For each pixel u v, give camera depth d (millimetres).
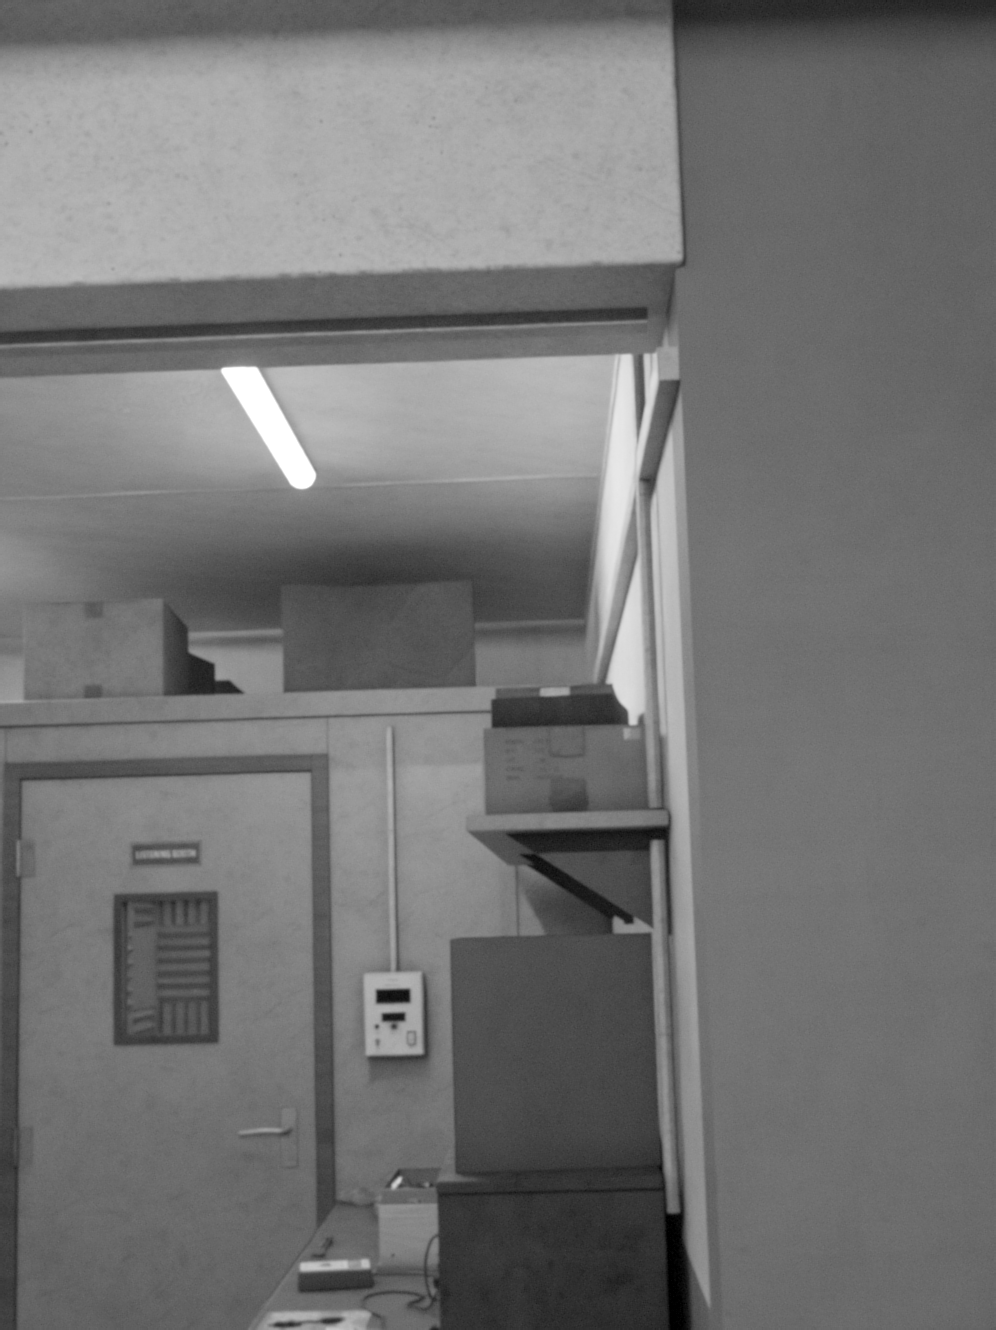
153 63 1989
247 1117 4567
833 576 1897
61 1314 4509
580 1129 2340
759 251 1953
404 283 1980
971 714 1871
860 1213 1800
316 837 4659
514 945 2371
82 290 1971
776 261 1951
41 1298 4516
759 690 1882
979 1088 1814
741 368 1934
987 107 1970
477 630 6563
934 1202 1799
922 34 1985
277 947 4628
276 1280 4504
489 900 4633
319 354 2226
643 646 2363
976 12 1987
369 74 1979
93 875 4671
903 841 1854
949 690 1875
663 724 2391
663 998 2289
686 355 1939
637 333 2116
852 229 1954
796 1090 1820
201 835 4678
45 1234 4539
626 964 2376
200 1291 4506
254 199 1962
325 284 1976
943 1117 1811
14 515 4579
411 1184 3876
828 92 1978
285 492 4414
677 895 2232
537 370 3459
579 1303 2227
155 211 1963
